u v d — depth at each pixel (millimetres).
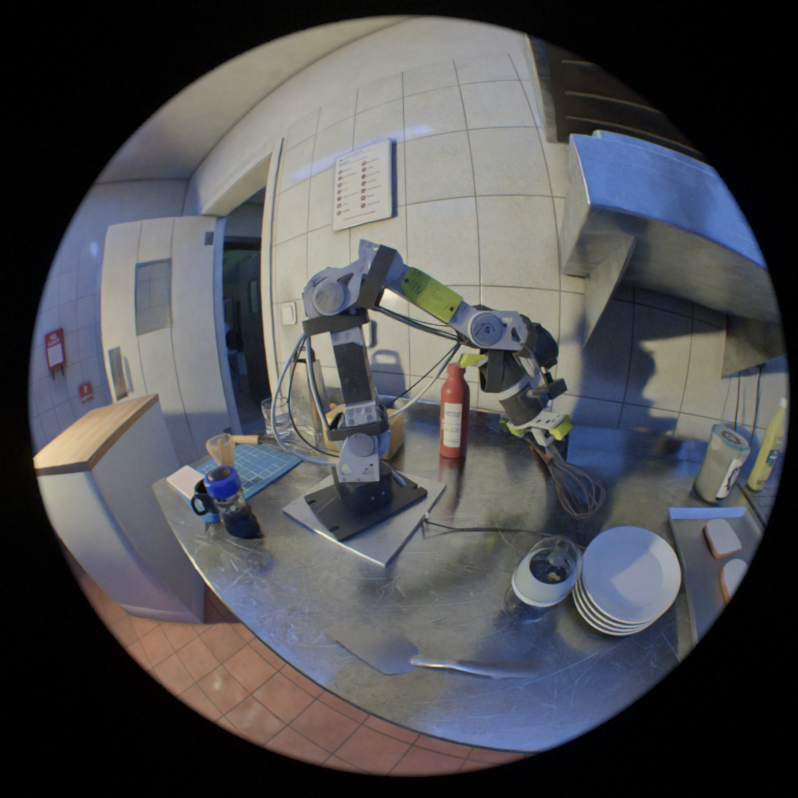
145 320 1393
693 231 86
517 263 569
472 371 709
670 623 108
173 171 976
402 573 310
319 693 478
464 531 382
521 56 227
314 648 187
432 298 325
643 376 488
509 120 404
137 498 591
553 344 361
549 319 576
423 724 99
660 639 97
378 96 501
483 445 639
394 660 179
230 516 327
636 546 232
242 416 3104
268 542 343
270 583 269
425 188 597
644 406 503
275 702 374
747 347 203
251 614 211
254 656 571
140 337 1013
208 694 266
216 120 669
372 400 366
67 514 246
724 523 178
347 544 349
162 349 1183
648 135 133
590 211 143
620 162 99
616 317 489
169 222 941
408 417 800
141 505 605
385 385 850
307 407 695
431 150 541
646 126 117
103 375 1064
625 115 124
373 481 400
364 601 263
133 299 900
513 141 434
